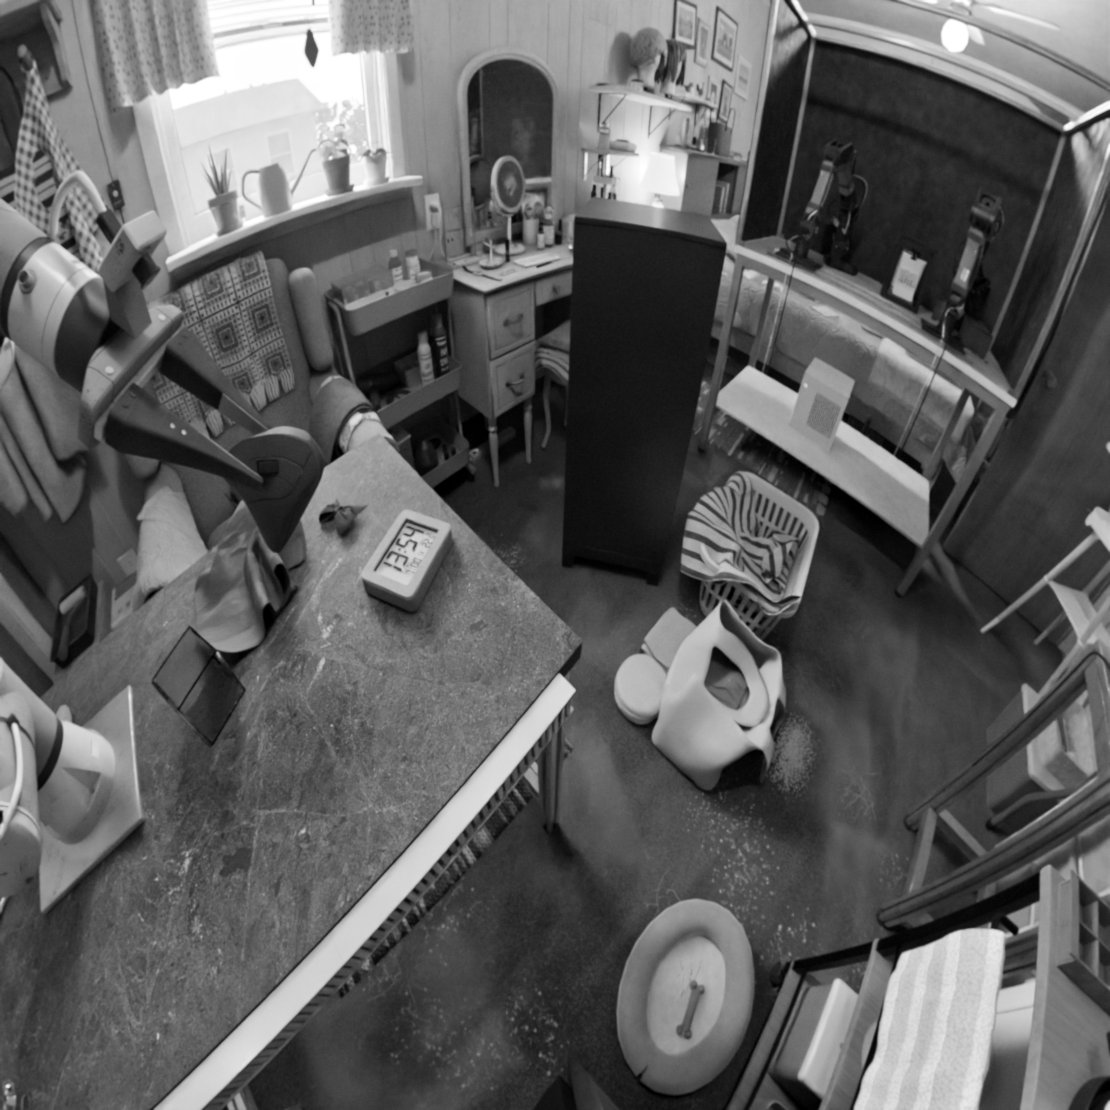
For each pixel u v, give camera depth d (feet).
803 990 2.097
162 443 0.616
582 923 2.864
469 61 4.032
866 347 6.242
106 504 2.823
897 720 3.894
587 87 5.495
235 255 3.137
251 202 2.899
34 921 0.636
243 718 1.376
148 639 1.514
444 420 6.402
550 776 2.415
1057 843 1.262
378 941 1.100
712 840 3.270
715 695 3.627
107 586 2.964
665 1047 2.212
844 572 5.343
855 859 3.036
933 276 4.606
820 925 2.729
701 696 3.355
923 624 4.758
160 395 2.654
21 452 1.732
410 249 4.717
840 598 5.038
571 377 3.765
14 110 0.962
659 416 3.798
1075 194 2.126
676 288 3.108
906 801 3.308
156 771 1.157
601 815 3.420
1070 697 1.634
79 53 1.254
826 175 4.033
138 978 0.715
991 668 4.236
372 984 2.421
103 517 2.826
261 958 0.891
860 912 2.738
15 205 1.221
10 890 0.449
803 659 4.448
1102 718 1.221
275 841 1.124
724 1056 2.021
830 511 6.188
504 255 5.238
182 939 0.845
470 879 3.024
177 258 2.453
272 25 2.304
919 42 5.954
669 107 6.449
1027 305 3.162
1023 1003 0.800
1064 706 1.679
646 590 5.033
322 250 3.861
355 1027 2.202
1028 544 4.437
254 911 0.971
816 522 4.663
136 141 1.955
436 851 1.205
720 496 4.732
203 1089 0.609
